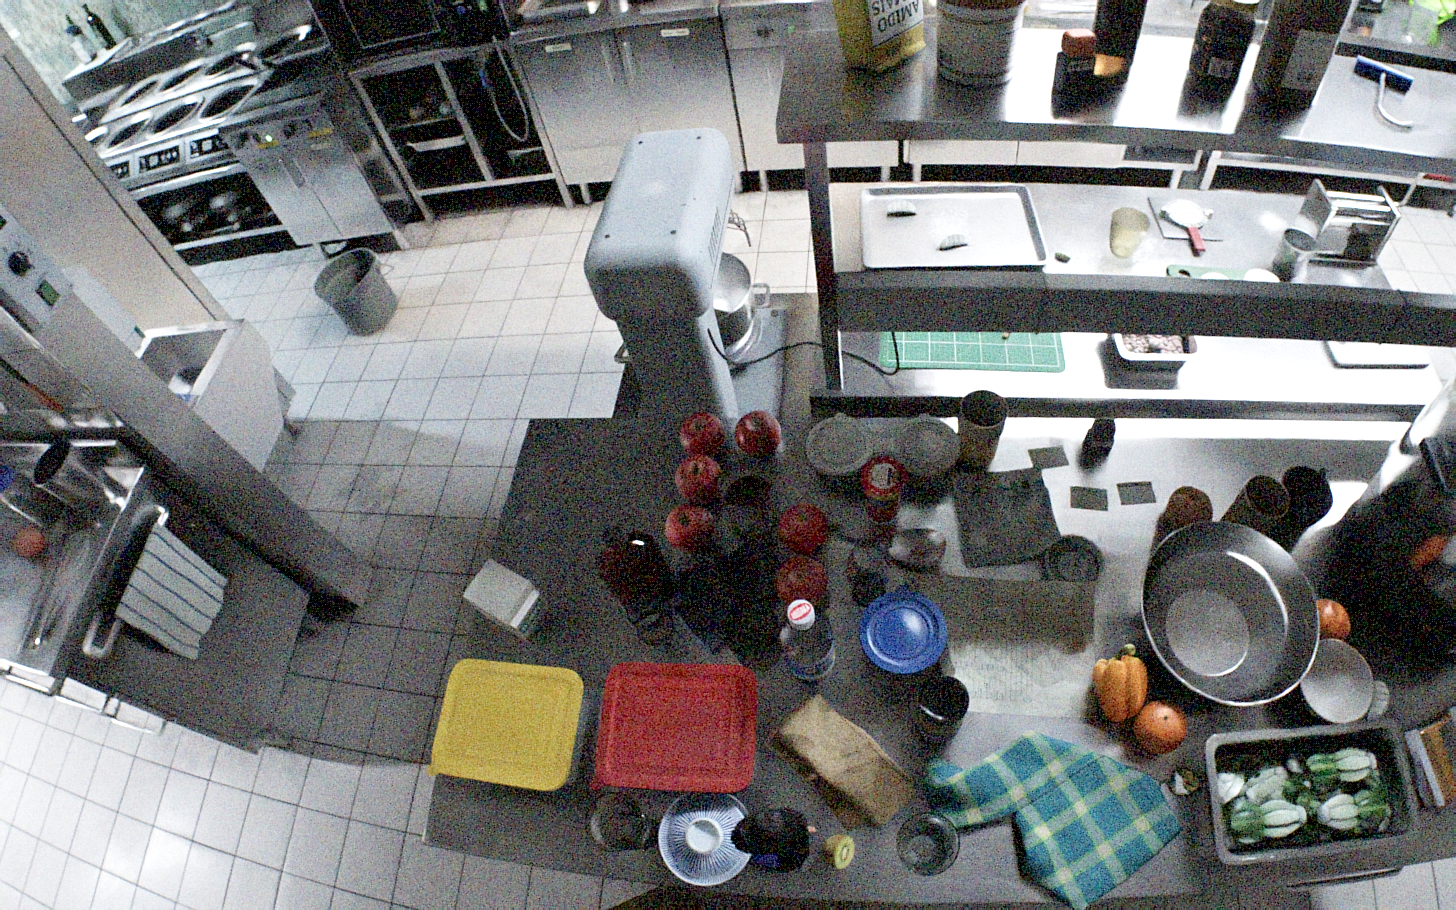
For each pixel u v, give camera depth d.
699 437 1.234
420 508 2.374
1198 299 1.036
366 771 1.880
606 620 1.142
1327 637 0.929
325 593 2.103
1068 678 1.011
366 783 1.860
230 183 3.231
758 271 2.817
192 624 1.516
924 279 1.090
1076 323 1.110
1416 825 0.754
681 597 1.137
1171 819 0.876
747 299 1.622
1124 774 0.911
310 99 2.485
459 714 0.984
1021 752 0.940
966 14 0.794
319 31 2.794
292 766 1.897
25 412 1.326
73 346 1.174
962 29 0.813
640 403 1.843
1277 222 1.536
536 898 1.666
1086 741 0.958
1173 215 1.540
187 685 1.537
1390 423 1.172
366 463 2.511
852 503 1.213
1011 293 1.073
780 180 3.132
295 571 1.969
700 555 1.190
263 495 1.761
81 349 1.194
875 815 0.924
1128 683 0.930
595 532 1.233
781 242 2.898
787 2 2.319
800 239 2.897
